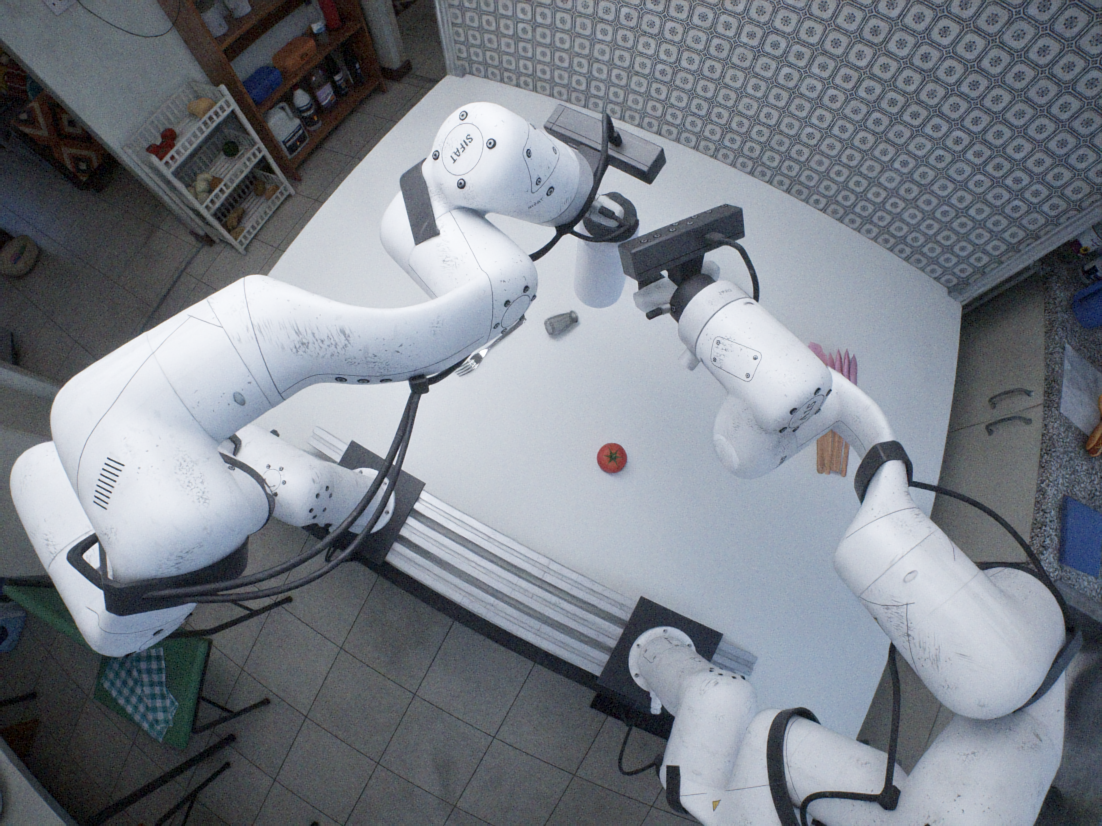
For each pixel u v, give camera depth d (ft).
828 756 1.016
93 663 4.538
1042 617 0.671
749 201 3.456
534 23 3.078
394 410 2.937
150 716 3.127
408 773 4.406
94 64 3.386
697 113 3.242
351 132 6.956
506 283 0.939
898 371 3.060
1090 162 1.779
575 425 2.921
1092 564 2.184
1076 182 1.924
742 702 1.437
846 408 1.181
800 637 2.553
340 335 0.801
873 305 3.214
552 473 2.838
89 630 0.654
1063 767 2.113
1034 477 2.617
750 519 2.763
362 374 0.886
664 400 2.971
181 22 3.791
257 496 1.416
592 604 2.505
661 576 2.671
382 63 7.079
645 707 2.461
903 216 3.003
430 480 2.818
